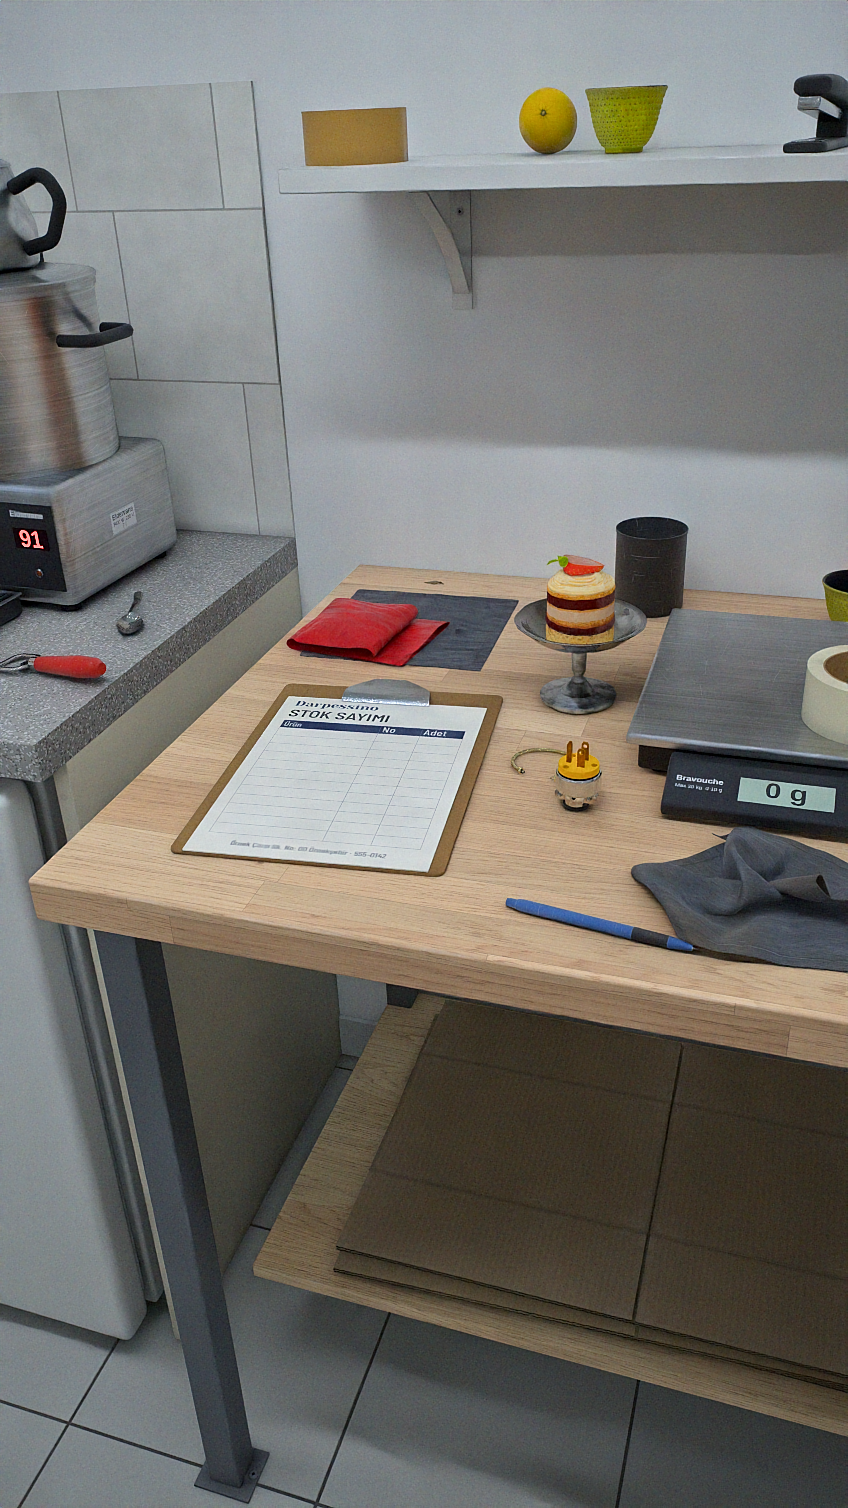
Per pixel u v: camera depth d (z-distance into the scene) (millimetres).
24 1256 1480
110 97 1376
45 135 1422
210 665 1388
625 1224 1434
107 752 1198
